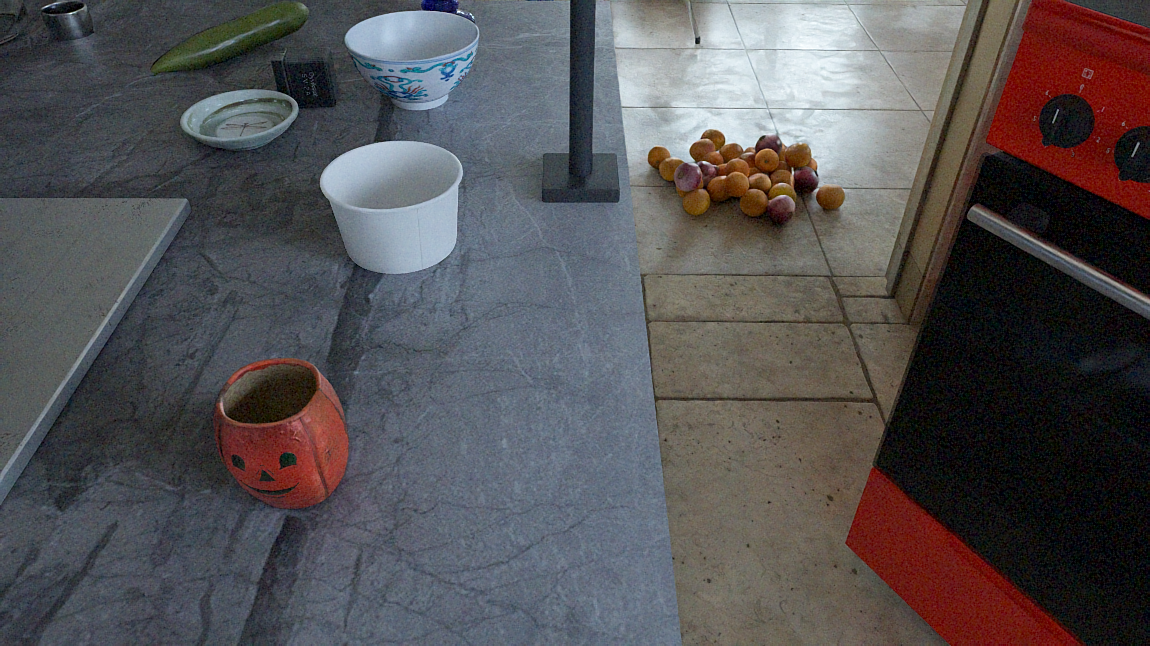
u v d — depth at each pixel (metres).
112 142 0.719
